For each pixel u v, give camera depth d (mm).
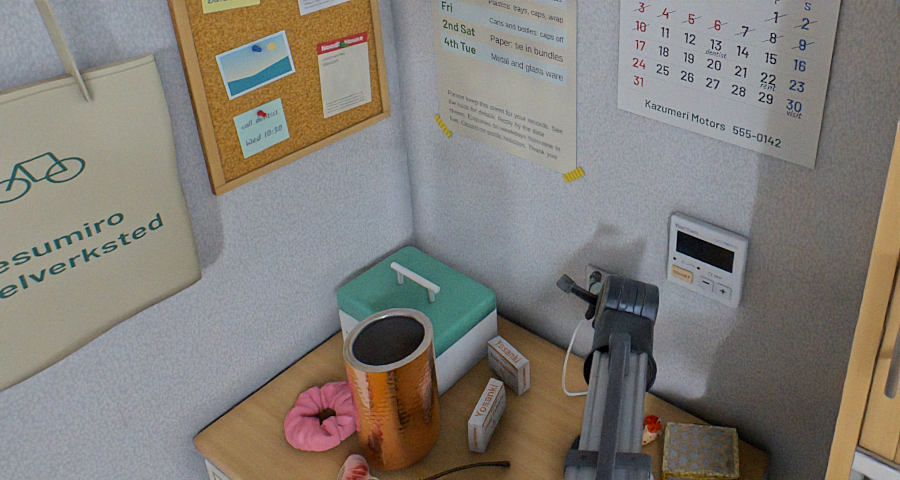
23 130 708
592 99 1009
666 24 899
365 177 1205
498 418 1059
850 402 554
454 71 1138
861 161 827
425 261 1223
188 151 923
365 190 1212
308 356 1158
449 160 1221
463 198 1236
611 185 1044
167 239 852
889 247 493
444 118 1189
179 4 858
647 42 923
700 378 1080
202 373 1015
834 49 800
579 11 970
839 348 929
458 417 1066
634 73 950
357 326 969
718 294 979
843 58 798
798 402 995
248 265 1042
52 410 848
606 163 1035
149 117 811
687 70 905
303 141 1066
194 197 945
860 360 536
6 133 696
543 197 1129
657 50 919
